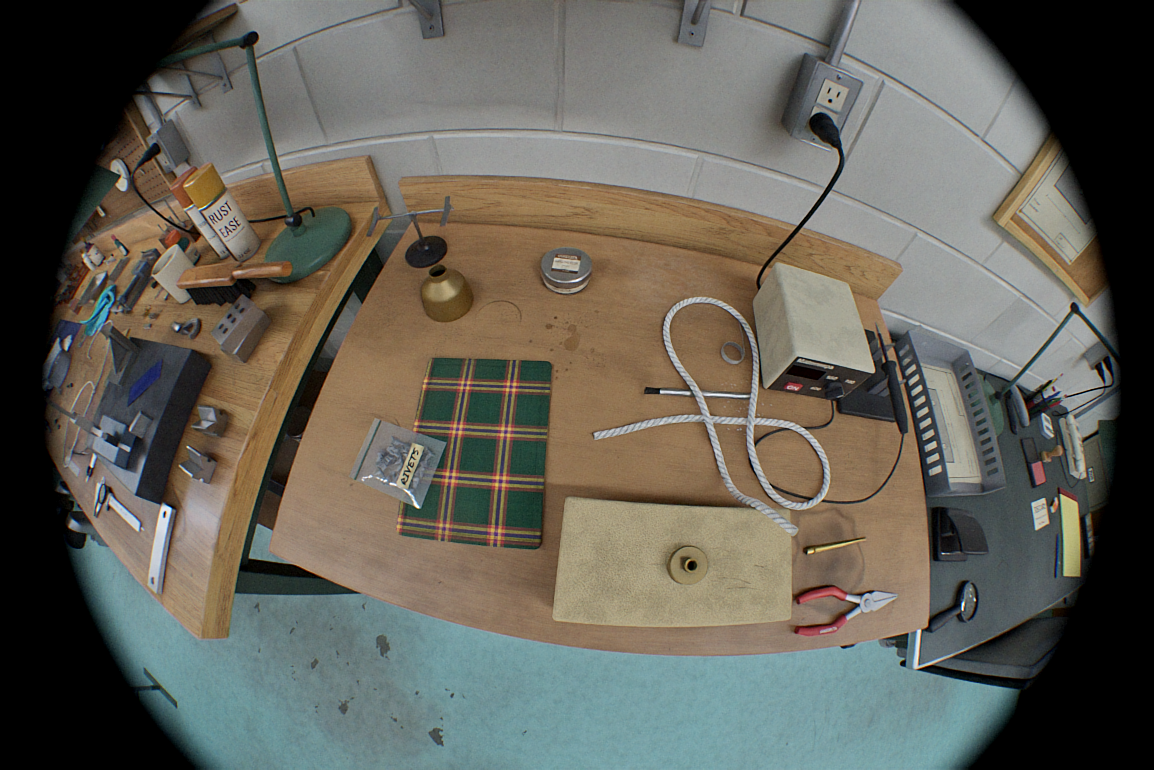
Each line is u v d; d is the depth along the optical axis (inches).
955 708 28.28
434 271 18.02
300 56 11.81
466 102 15.91
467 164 19.71
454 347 18.58
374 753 29.47
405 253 21.78
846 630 12.54
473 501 15.01
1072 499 17.53
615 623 11.04
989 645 14.11
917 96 9.86
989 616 14.32
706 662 38.37
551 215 21.93
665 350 18.97
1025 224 11.33
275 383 15.51
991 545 17.06
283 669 32.94
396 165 19.75
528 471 15.73
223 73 10.65
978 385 21.39
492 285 20.56
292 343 16.44
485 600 13.31
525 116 16.63
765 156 16.33
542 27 12.01
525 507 15.02
